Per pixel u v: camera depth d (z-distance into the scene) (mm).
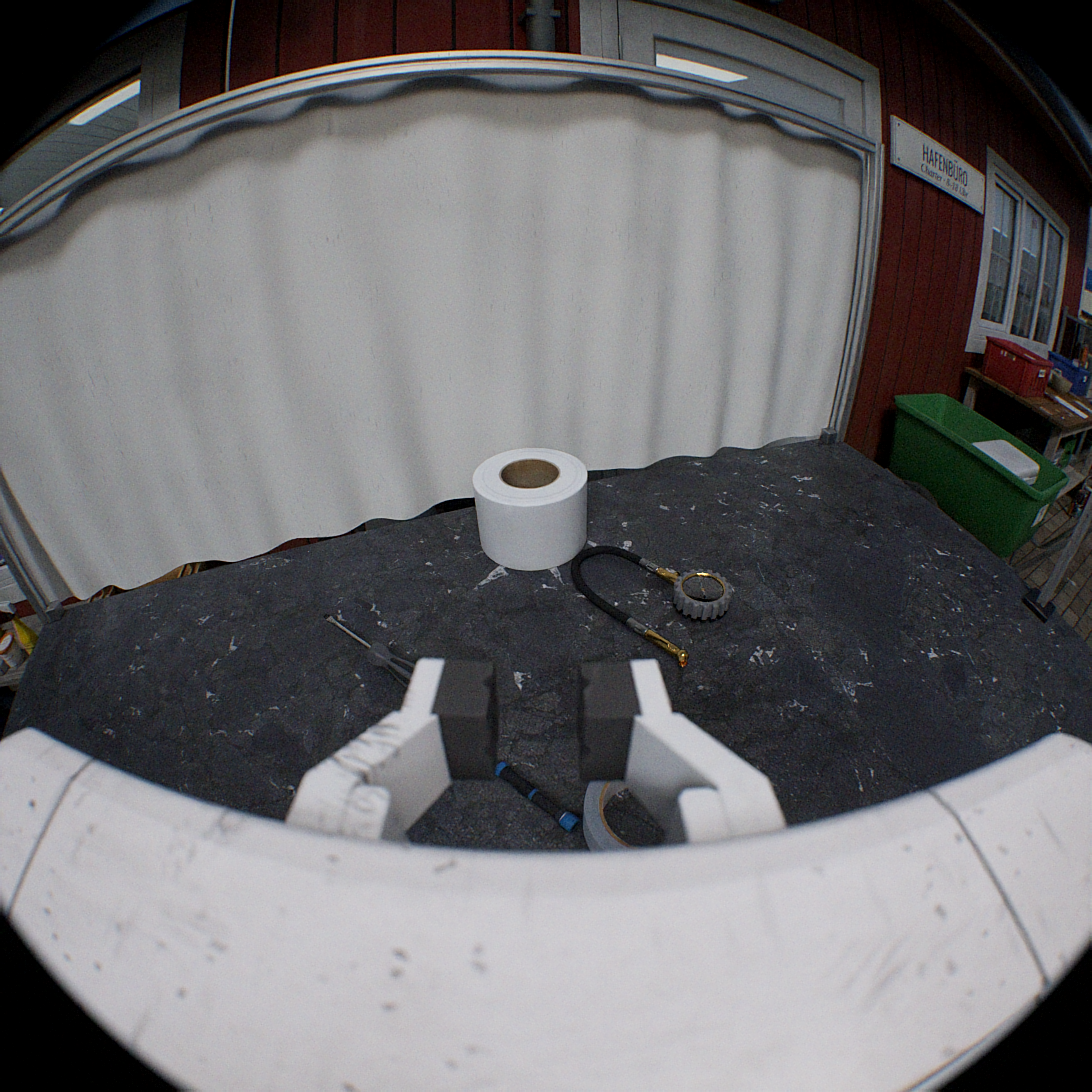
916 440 1797
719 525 736
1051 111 745
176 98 574
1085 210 1631
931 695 453
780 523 737
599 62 423
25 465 442
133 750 397
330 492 700
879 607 578
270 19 541
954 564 636
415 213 530
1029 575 1785
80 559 576
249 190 422
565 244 625
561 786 418
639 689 83
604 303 690
